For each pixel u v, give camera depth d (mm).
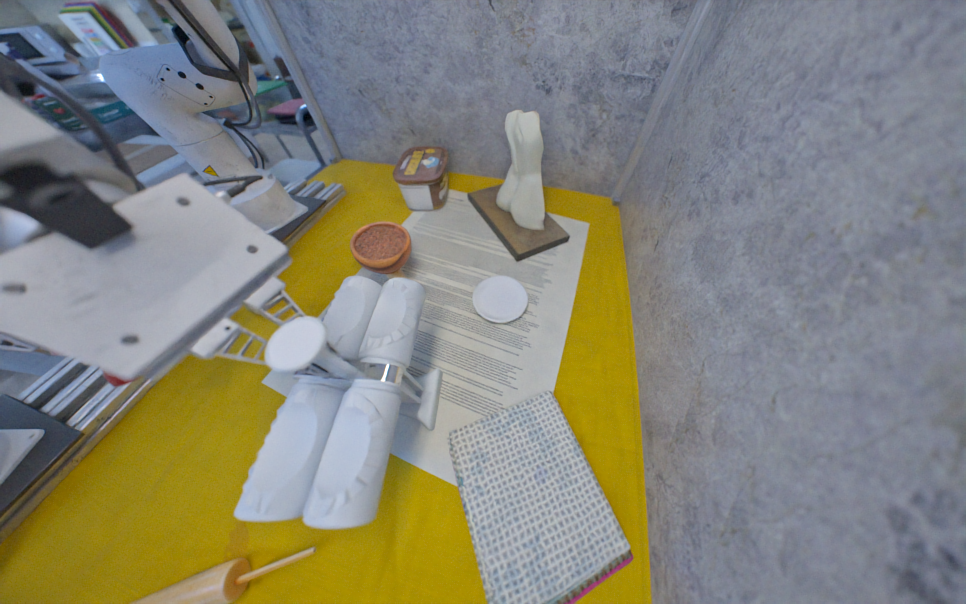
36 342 101
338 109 606
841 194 141
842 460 117
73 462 260
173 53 284
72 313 110
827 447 125
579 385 347
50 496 245
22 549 218
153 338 128
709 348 230
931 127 105
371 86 544
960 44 98
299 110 870
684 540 203
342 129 651
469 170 672
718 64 289
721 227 244
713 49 304
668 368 287
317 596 215
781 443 148
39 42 1860
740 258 213
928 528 86
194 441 286
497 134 575
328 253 489
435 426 311
